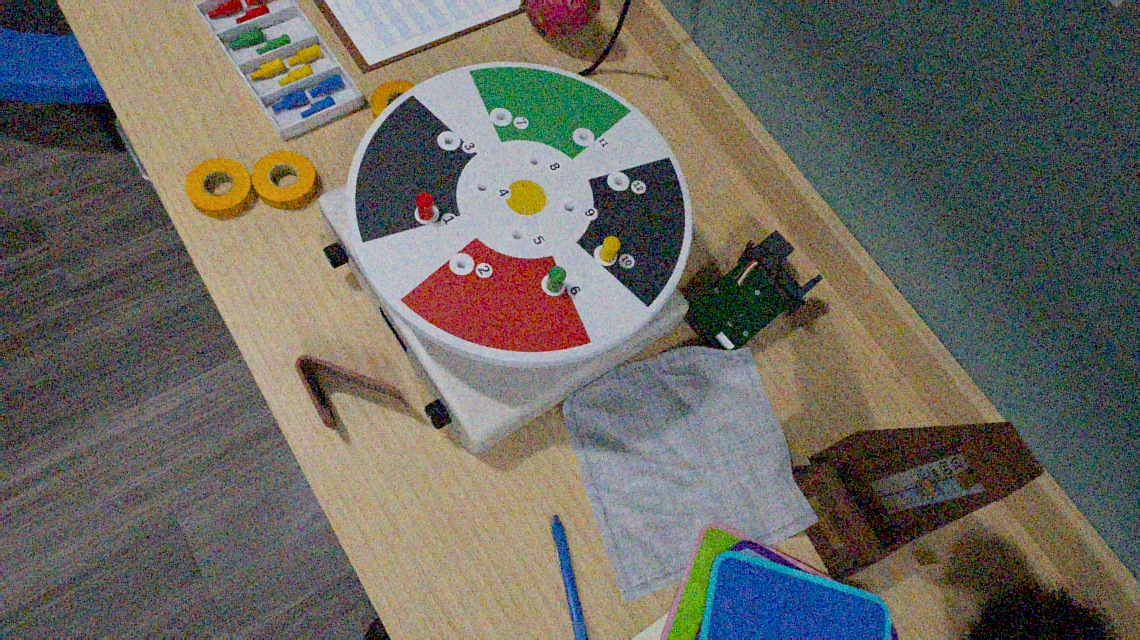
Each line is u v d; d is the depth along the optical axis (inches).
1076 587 25.57
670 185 25.07
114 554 49.28
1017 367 26.23
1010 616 24.84
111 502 50.49
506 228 23.38
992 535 28.34
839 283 31.10
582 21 32.32
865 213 29.00
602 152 25.16
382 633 46.69
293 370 26.51
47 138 60.36
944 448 21.11
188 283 57.45
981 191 24.14
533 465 26.55
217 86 30.68
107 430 52.27
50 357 53.60
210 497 51.62
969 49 22.22
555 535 25.40
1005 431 19.98
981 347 27.20
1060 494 26.88
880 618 26.09
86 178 59.53
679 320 27.89
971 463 19.83
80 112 61.77
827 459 26.91
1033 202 22.78
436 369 24.72
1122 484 24.80
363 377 24.59
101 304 55.72
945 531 28.10
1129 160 19.86
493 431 24.32
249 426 53.94
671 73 34.24
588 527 26.00
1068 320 23.65
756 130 31.38
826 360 30.20
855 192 28.93
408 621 23.89
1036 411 26.43
